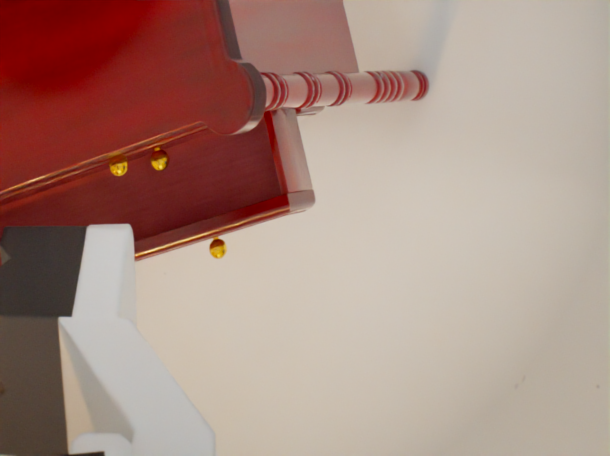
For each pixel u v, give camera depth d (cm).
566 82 24.3
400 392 25.8
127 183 24.0
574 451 24.3
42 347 16.3
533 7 24.6
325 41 22.7
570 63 24.3
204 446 14.3
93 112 19.9
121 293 16.3
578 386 24.3
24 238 17.2
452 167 25.3
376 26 25.9
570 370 24.3
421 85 25.1
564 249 24.4
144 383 15.1
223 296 27.5
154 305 28.2
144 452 14.2
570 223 24.3
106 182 24.2
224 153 23.1
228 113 18.9
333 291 26.4
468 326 25.2
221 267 27.5
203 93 19.1
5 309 16.2
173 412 14.7
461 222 25.2
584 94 24.2
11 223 25.1
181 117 19.2
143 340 15.6
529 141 24.6
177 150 23.5
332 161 26.4
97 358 15.4
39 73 20.3
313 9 22.6
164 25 19.3
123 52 19.6
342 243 26.3
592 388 24.2
